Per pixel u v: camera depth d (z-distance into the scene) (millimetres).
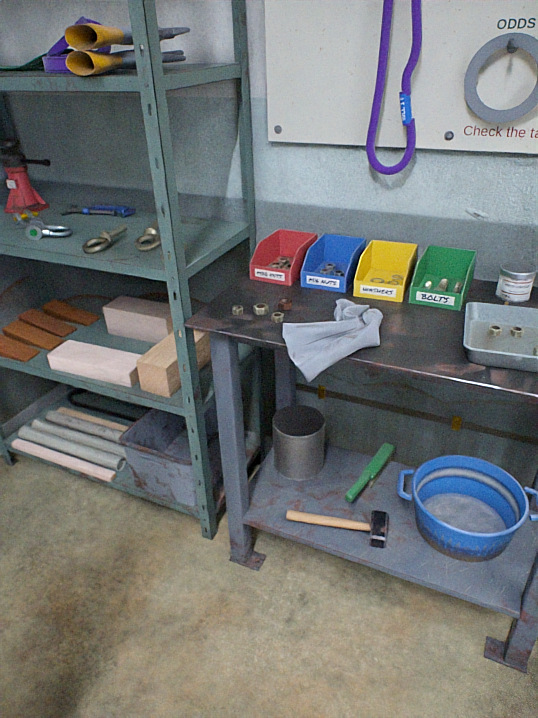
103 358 1600
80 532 1741
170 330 1734
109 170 1675
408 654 1369
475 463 1502
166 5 1352
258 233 1560
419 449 1694
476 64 1098
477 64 1097
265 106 1370
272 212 1508
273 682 1321
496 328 1097
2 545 1707
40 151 1755
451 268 1331
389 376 1608
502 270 1213
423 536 1420
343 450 1738
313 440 1562
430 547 1405
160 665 1366
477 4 1072
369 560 1377
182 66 1262
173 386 1503
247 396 1900
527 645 1275
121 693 1311
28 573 1614
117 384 1568
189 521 1765
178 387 1528
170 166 1120
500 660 1342
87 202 1776
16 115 1724
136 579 1584
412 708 1260
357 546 1416
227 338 1206
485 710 1252
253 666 1356
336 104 1277
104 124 1600
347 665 1350
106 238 1377
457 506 1516
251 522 1501
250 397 1896
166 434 1904
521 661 1311
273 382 1816
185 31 1152
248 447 1918
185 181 1578
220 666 1359
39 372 1663
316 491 1589
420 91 1189
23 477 1969
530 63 1082
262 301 1271
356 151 1329
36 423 2006
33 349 1744
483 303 1135
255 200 1512
